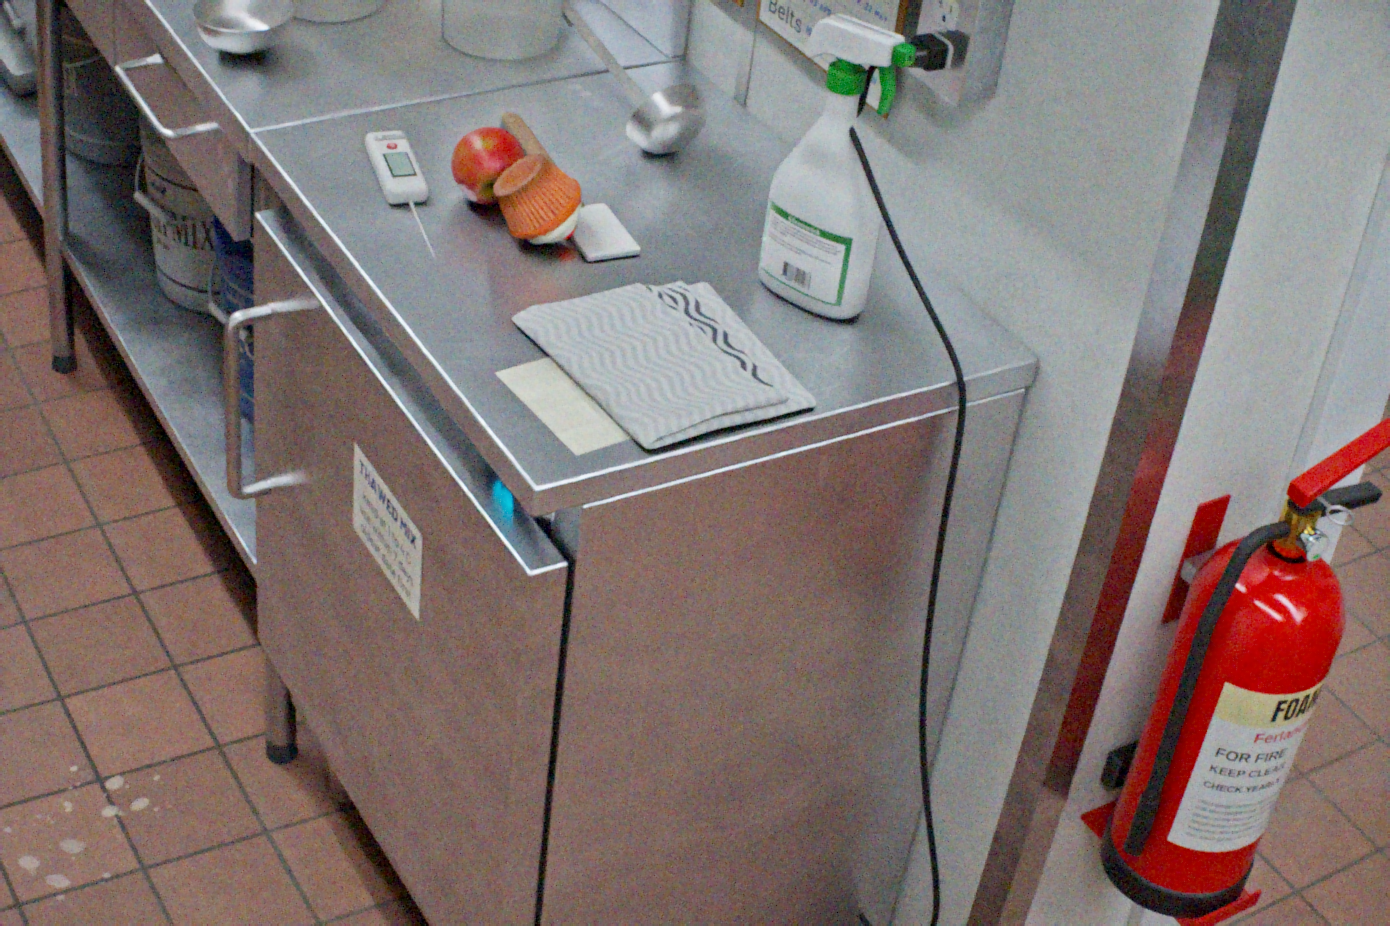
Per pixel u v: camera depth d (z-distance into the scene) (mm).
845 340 1850
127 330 2894
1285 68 1588
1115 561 1847
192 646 2753
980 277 1916
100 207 3151
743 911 2125
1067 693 1938
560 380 1752
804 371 1803
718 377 1765
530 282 1869
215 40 2135
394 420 1867
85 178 3217
